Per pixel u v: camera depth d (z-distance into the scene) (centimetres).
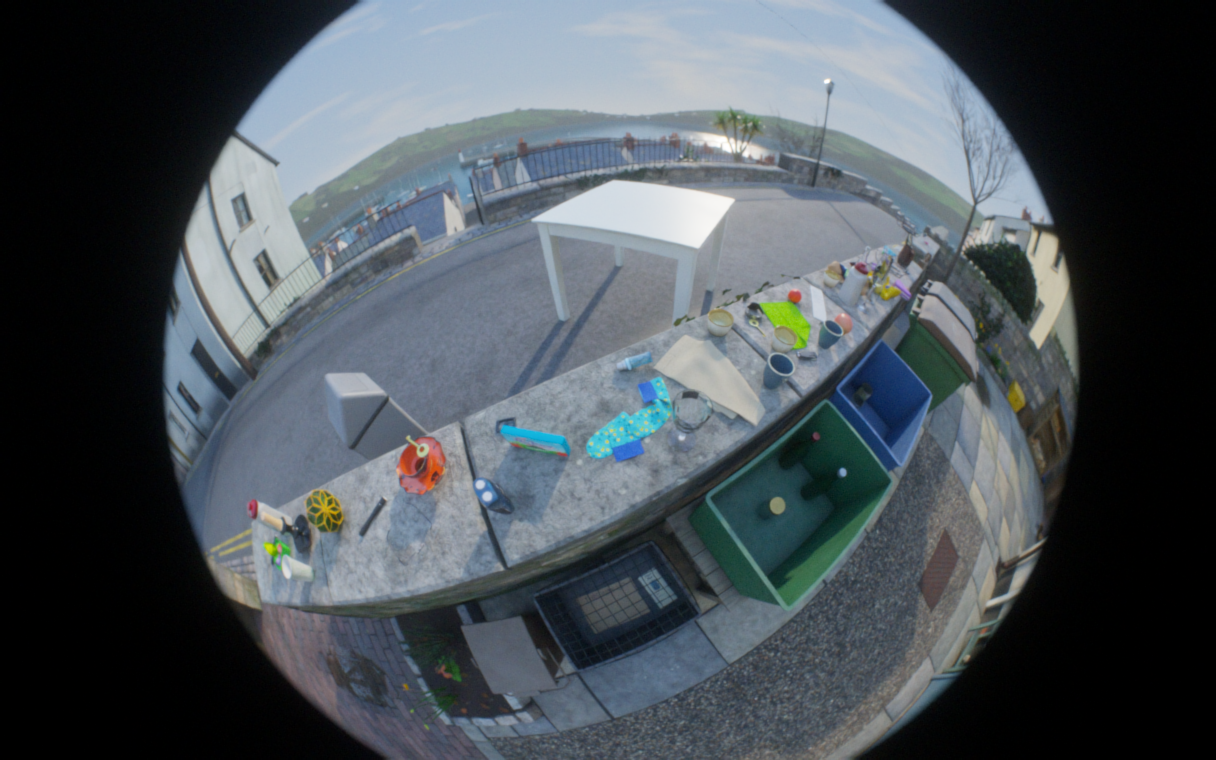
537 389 74.4
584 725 56.0
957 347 68.3
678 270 146.7
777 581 61.8
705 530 75.5
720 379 72.5
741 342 83.1
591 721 58.4
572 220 156.0
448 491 55.9
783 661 72.9
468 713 46.7
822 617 85.0
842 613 82.5
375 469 57.6
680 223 148.3
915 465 129.5
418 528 49.0
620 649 75.4
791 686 59.0
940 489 109.8
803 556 65.7
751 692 63.3
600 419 68.1
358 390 99.2
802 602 94.3
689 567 117.6
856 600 84.6
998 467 88.1
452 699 50.9
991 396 145.6
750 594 60.8
